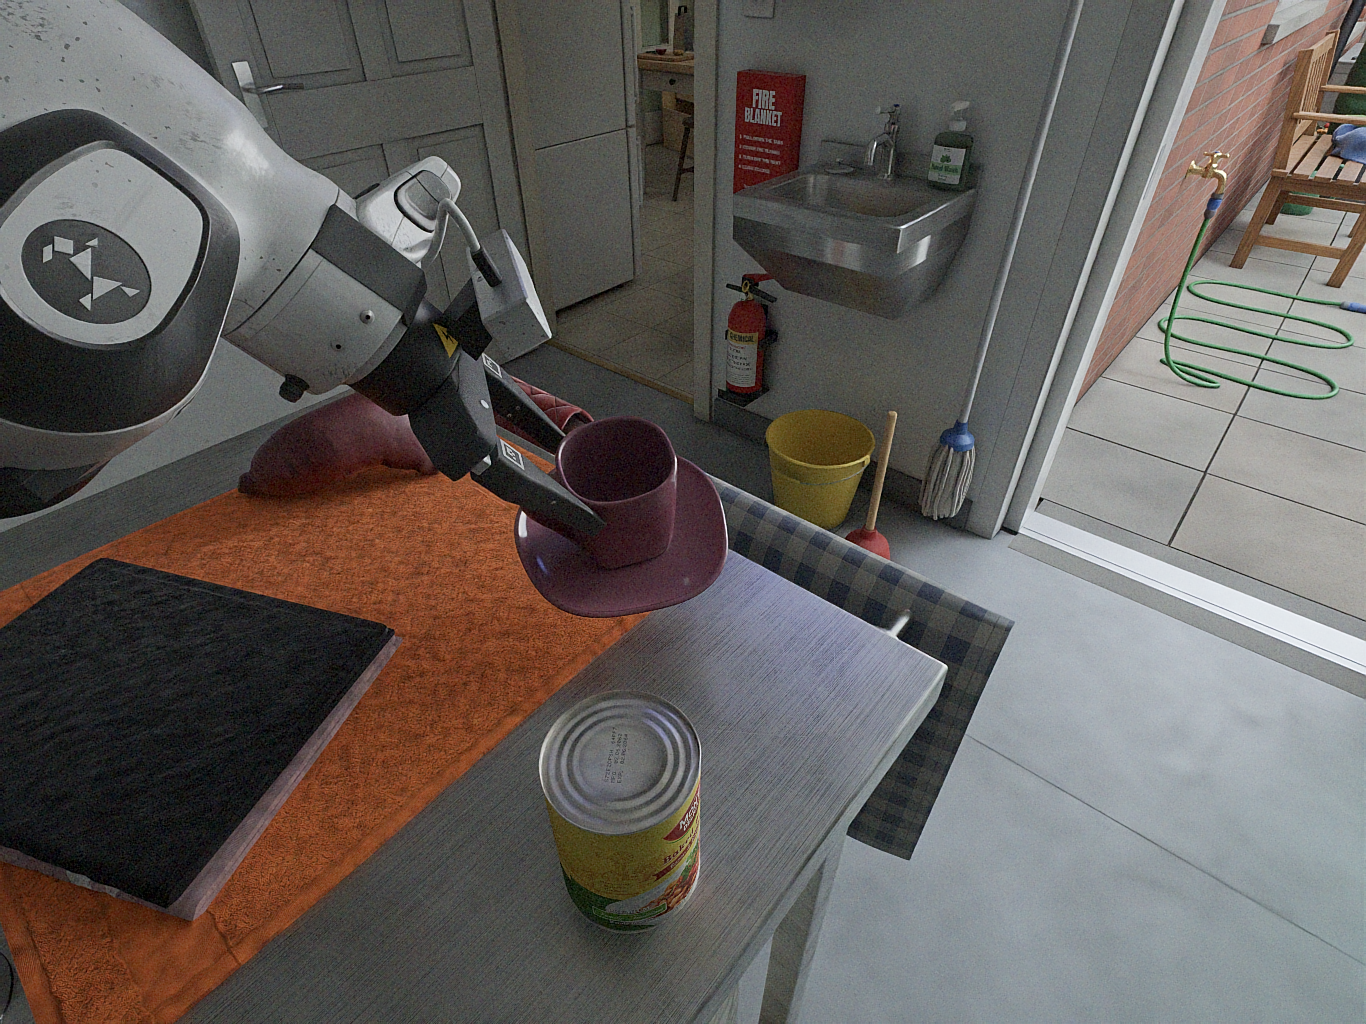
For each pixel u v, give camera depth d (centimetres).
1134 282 246.0
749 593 56.3
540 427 48.1
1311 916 122.6
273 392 169.4
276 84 184.2
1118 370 274.2
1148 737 150.1
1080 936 120.7
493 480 37.7
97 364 22.9
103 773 42.7
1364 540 196.7
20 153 22.2
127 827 40.0
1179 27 130.4
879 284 148.5
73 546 61.9
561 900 38.6
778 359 217.5
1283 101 365.1
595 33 275.6
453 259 249.6
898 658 51.1
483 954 36.6
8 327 21.3
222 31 176.4
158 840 39.4
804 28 165.8
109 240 23.3
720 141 194.5
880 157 167.1
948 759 61.9
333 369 33.2
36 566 60.0
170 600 53.8
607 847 31.7
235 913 37.9
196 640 50.7
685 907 38.2
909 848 71.6
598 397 264.3
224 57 178.8
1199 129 223.2
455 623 53.8
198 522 63.6
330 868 39.7
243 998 35.2
